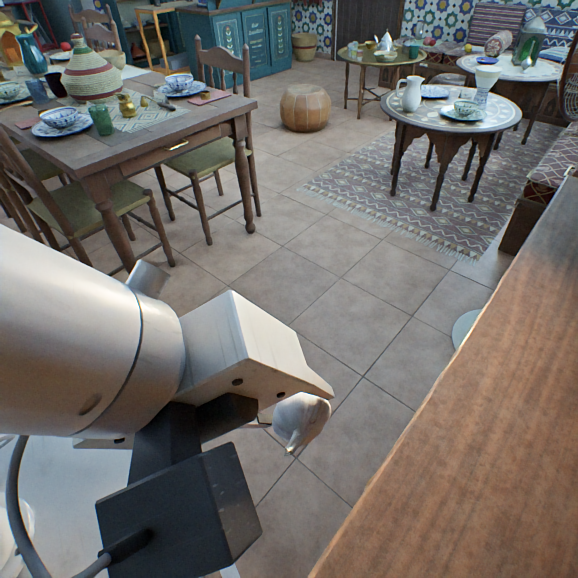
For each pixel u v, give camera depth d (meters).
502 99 2.183
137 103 1.665
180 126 1.451
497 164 2.731
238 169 1.868
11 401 0.122
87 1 4.580
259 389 0.228
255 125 3.385
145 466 0.178
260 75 4.497
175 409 0.197
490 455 0.387
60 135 1.401
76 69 1.589
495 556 0.323
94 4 4.523
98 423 0.155
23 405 0.126
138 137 1.380
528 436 0.400
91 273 0.156
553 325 0.512
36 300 0.124
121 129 1.439
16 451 0.172
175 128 1.437
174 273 1.918
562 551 0.324
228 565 0.150
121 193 1.659
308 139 3.131
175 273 1.918
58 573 0.385
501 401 0.431
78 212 1.552
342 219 2.246
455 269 1.898
